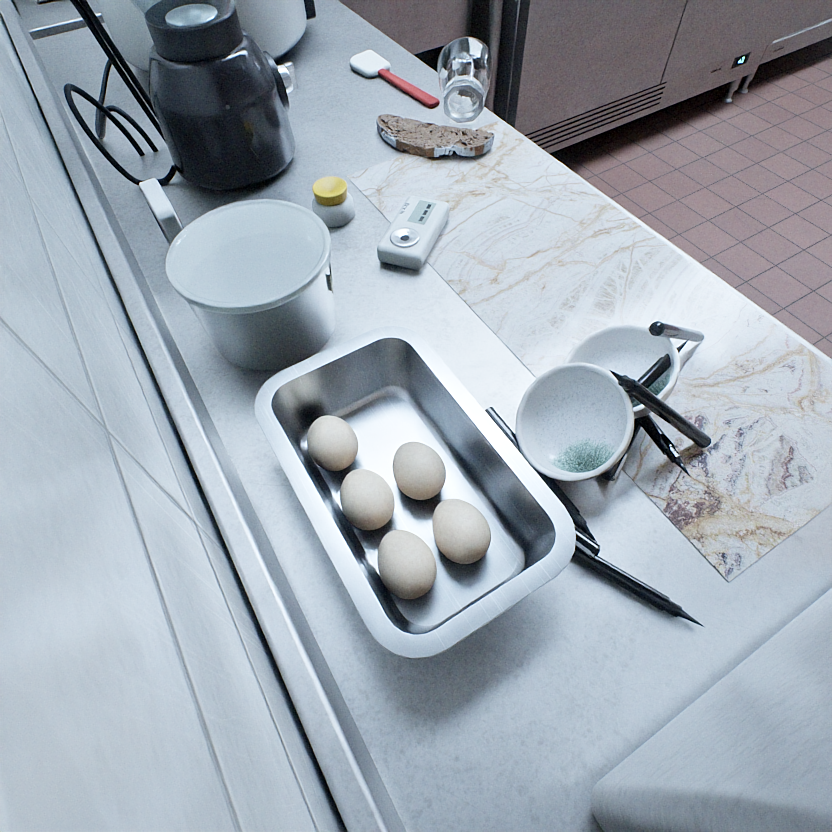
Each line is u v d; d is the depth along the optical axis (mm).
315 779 273
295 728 289
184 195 723
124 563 167
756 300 1770
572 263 626
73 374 219
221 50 616
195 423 395
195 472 407
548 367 541
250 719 214
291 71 715
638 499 460
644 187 2129
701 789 202
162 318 564
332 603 418
